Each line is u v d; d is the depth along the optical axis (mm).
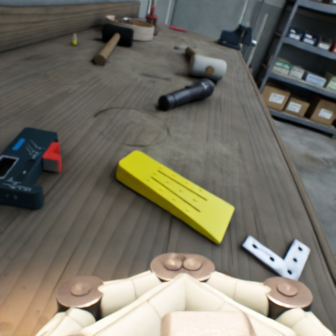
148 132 398
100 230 229
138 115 439
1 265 182
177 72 719
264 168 387
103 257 208
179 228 251
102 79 539
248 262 237
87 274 194
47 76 487
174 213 261
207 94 554
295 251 255
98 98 457
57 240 211
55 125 353
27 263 189
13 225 212
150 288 84
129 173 272
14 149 258
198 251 234
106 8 1041
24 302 166
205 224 250
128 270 204
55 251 203
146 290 83
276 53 2724
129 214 252
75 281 84
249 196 321
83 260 202
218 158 381
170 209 262
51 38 720
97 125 379
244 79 833
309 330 65
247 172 367
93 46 744
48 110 382
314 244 275
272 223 289
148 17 1250
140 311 70
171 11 2947
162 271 89
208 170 348
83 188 267
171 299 76
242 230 269
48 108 387
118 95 489
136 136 379
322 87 2917
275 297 76
